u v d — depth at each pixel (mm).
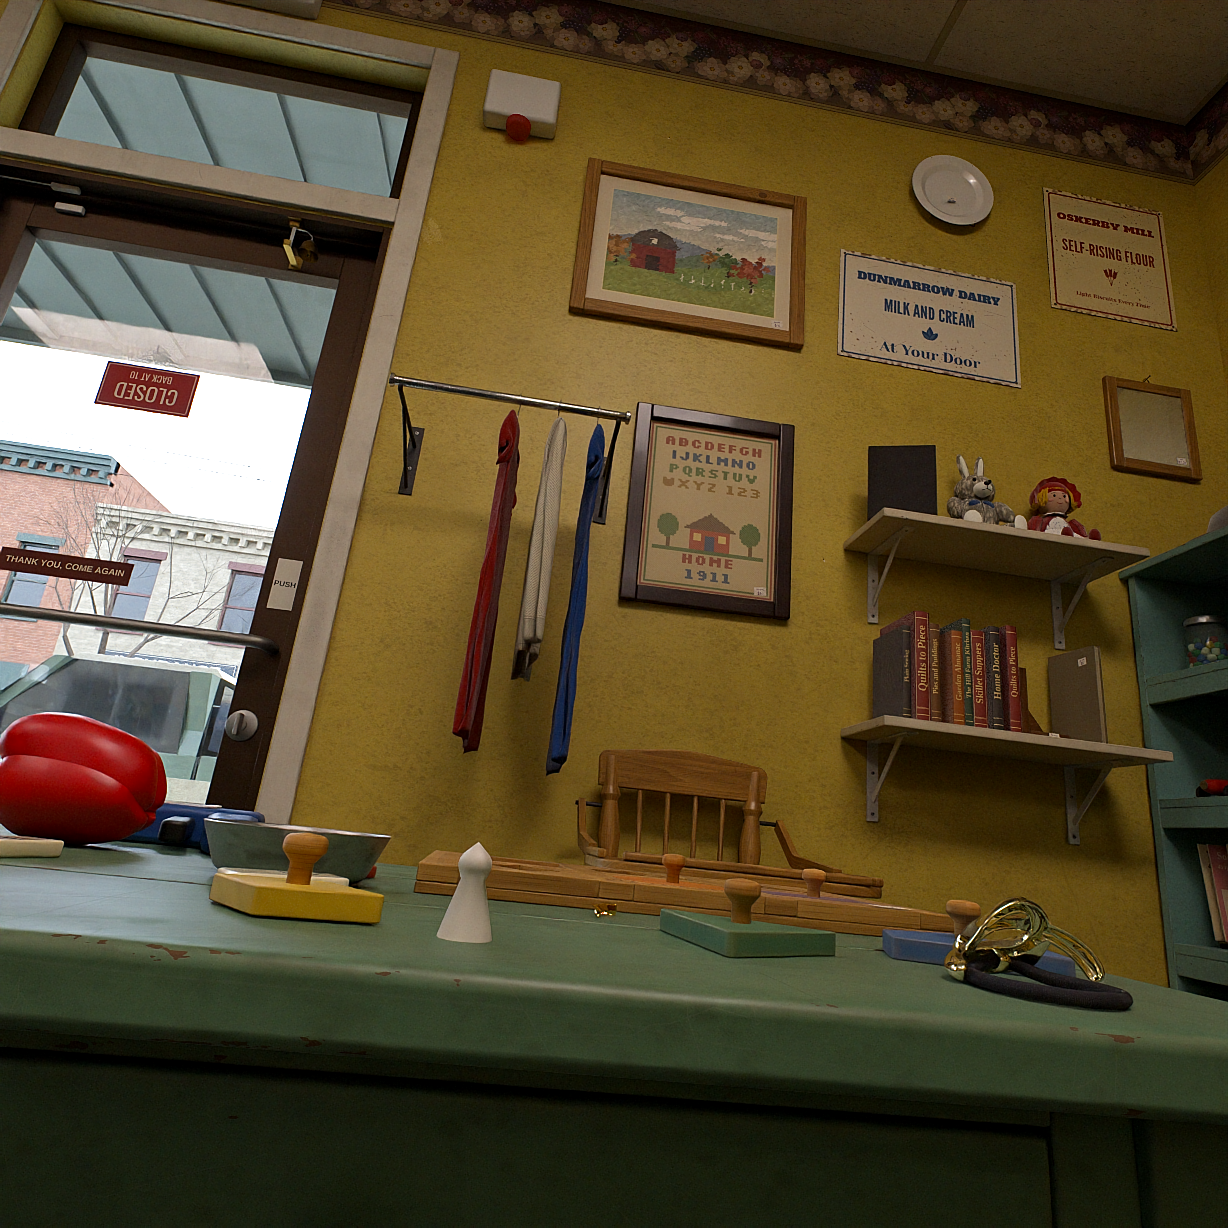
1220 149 2135
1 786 428
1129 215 2140
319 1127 213
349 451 1624
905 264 1984
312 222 1799
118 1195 202
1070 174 2160
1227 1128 239
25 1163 202
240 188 1774
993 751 1565
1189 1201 232
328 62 1970
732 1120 227
